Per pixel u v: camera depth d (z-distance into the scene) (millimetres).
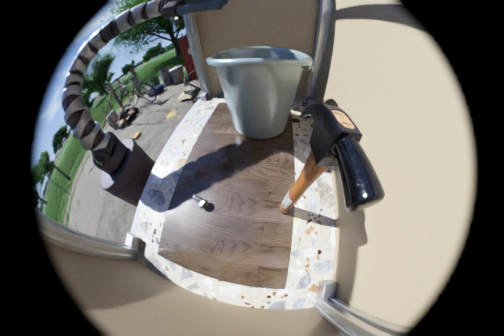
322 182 345
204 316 119
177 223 294
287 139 429
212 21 270
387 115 125
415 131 70
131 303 57
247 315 150
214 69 501
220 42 371
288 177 357
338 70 265
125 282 95
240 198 330
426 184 53
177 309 110
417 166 71
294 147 412
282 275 229
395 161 116
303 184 158
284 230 285
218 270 238
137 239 246
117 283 75
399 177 106
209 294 202
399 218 93
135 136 1657
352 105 234
